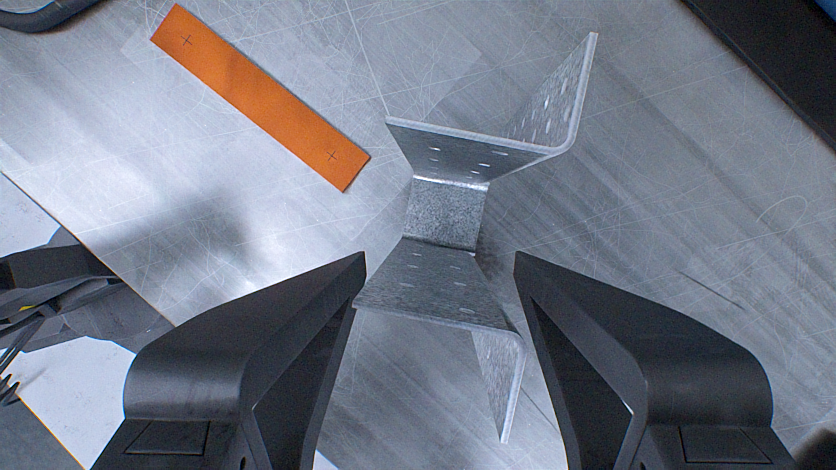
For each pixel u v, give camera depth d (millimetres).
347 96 294
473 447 311
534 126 164
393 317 305
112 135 299
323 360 115
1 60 296
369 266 302
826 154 290
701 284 298
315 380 111
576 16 287
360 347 307
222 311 91
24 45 295
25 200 489
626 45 287
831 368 301
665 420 69
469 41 289
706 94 289
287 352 88
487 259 300
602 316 88
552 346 116
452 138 120
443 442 311
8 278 300
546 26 287
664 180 294
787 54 280
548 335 119
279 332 84
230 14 291
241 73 289
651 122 291
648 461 69
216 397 70
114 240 304
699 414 68
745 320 300
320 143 291
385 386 309
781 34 279
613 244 298
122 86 296
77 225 304
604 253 298
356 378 309
